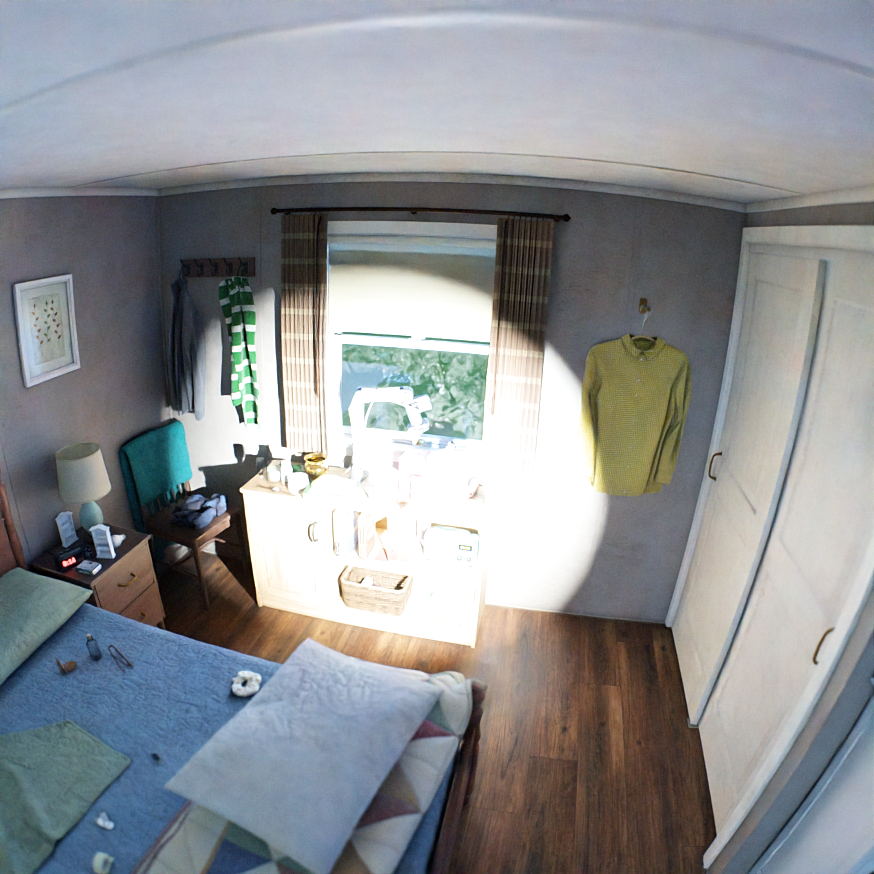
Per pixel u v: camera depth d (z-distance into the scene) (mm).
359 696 1354
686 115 901
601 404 2447
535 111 1050
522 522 2859
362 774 1157
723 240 2195
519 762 2049
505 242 2319
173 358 2804
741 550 2016
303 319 2623
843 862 916
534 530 2861
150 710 1441
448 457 2473
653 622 2922
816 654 1260
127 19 471
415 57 729
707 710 2109
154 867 915
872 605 1026
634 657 2652
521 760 2058
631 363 2374
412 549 2830
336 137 1451
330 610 2819
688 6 440
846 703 1080
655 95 808
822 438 1496
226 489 3165
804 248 1568
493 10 532
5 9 348
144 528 2840
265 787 1078
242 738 1187
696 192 2061
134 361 2683
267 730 1226
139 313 2662
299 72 793
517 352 2467
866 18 337
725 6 418
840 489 1350
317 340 2592
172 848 968
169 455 2918
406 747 1363
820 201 1395
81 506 2212
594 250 2335
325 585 2762
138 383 2740
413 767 1303
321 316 2586
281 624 2793
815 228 1436
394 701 1359
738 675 1871
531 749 2114
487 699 2388
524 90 890
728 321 2313
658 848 1623
